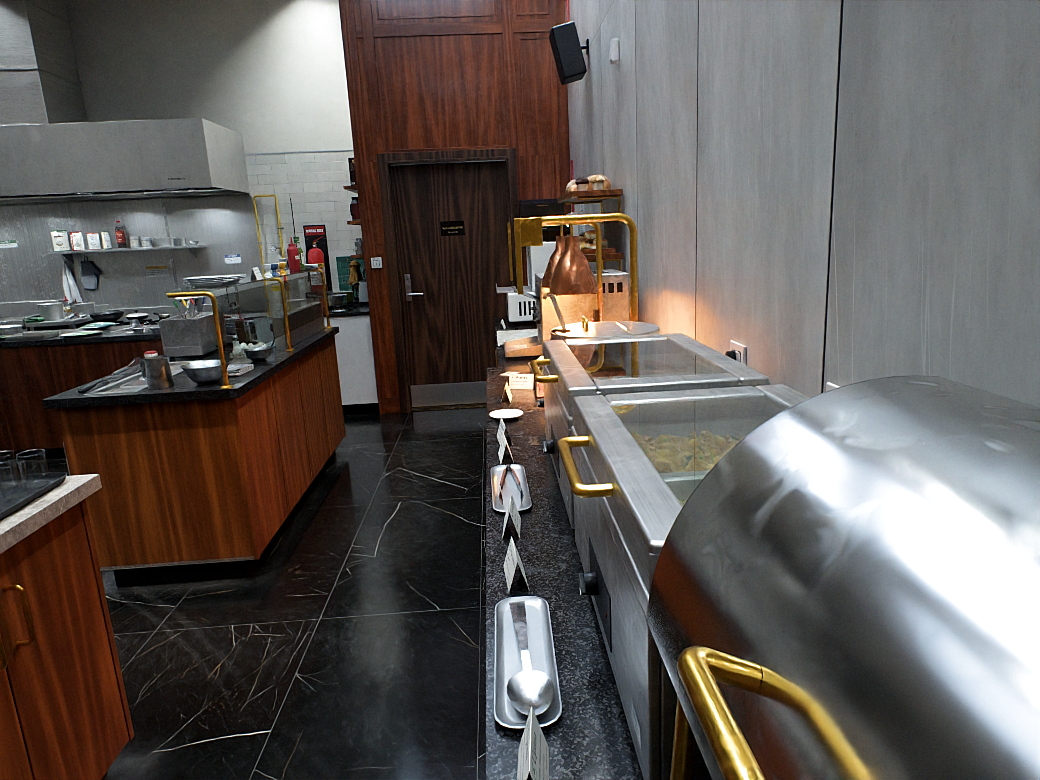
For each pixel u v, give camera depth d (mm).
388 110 5405
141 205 7015
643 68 2915
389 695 2266
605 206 4039
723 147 2005
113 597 2996
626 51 3226
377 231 5606
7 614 1518
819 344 1486
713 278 2165
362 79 5343
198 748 2067
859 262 1306
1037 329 889
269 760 2005
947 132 1038
